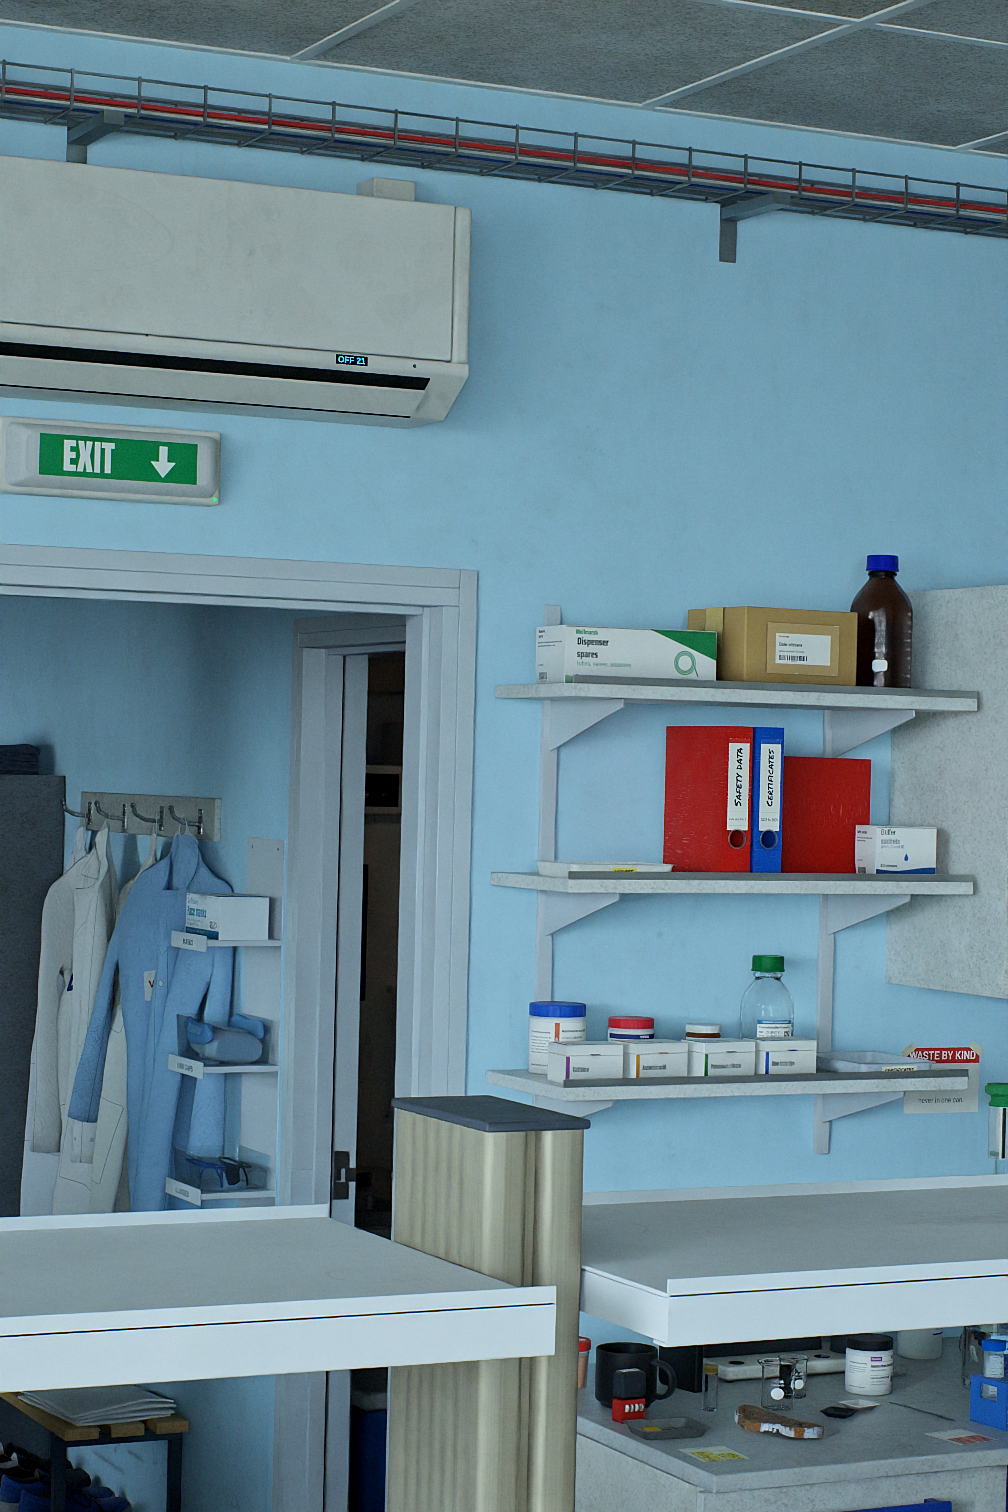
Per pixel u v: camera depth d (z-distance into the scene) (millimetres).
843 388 5022
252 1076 6181
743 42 4403
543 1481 1755
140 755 6856
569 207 4796
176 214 4279
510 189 4751
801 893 4666
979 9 4175
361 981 6220
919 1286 1753
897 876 4742
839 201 4838
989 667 4814
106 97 4460
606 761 4832
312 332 4371
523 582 4765
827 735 4998
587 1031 4820
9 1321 1515
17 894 7288
